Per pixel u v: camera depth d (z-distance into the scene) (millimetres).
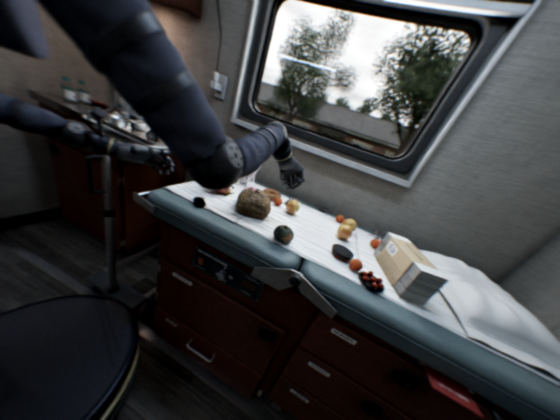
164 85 219
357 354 596
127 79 211
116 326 766
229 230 626
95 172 1099
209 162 280
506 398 466
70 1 174
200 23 1100
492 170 874
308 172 1143
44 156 1296
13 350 640
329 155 1037
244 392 875
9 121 483
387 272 671
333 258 668
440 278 545
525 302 867
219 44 1034
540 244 901
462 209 950
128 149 624
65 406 572
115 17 185
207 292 753
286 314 674
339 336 598
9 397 564
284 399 790
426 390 552
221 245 625
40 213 1397
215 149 277
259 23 994
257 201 730
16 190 1255
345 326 585
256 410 877
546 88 762
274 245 629
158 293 871
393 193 1026
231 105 1179
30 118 495
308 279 560
